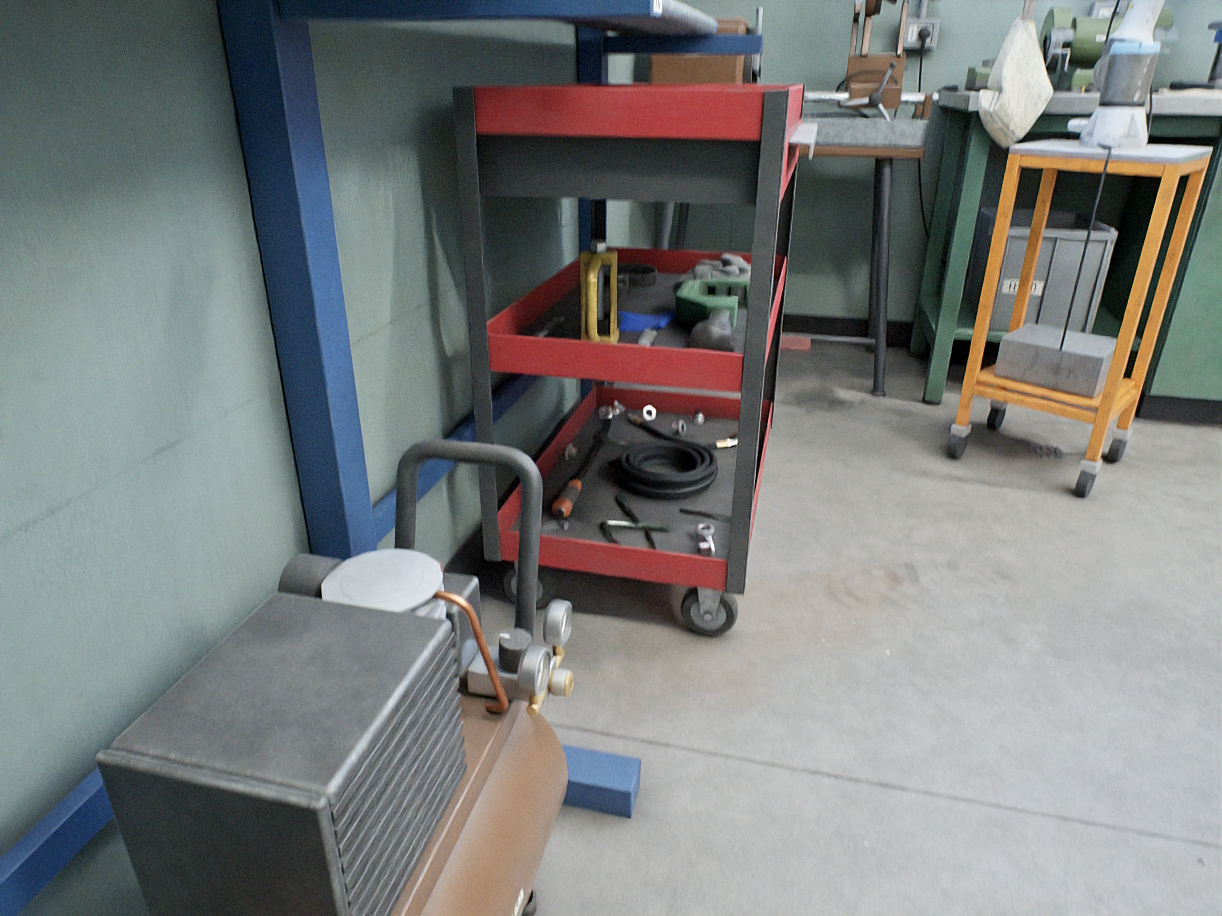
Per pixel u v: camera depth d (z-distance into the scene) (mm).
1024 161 1801
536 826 797
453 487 1453
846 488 1961
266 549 942
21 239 610
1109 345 1940
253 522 914
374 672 583
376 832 550
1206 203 2073
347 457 978
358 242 1063
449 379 1387
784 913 963
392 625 632
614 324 1351
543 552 1394
